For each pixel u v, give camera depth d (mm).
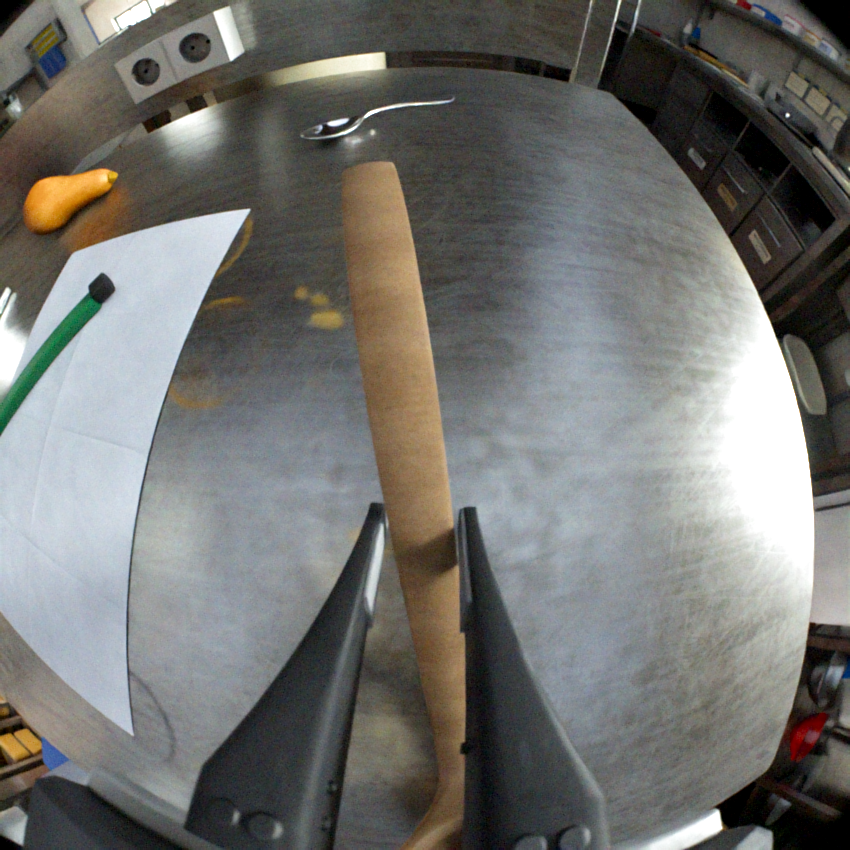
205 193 175
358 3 152
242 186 172
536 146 174
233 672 100
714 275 142
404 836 75
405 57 1146
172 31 114
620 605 102
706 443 116
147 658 100
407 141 177
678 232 151
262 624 106
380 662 101
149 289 151
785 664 78
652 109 1424
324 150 178
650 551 106
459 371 128
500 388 126
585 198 157
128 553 112
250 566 112
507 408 124
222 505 118
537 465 118
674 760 75
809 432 798
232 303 143
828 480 564
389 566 111
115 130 219
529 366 128
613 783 77
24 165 176
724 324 132
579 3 123
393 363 79
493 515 114
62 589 106
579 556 108
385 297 79
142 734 87
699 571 102
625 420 121
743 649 88
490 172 164
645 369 126
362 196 84
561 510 113
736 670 85
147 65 145
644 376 125
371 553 75
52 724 78
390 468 82
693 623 96
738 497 108
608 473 115
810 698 400
